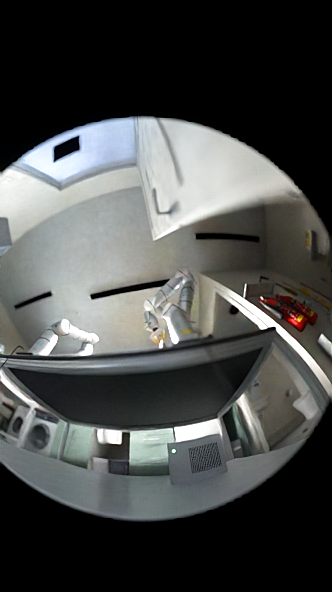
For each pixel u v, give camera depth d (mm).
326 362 233
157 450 945
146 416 874
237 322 2724
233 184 89
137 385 600
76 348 3083
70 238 1787
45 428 1131
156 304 1043
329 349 233
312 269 808
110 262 2058
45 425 1185
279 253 1455
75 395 697
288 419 845
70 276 2146
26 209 906
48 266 2007
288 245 1162
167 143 149
